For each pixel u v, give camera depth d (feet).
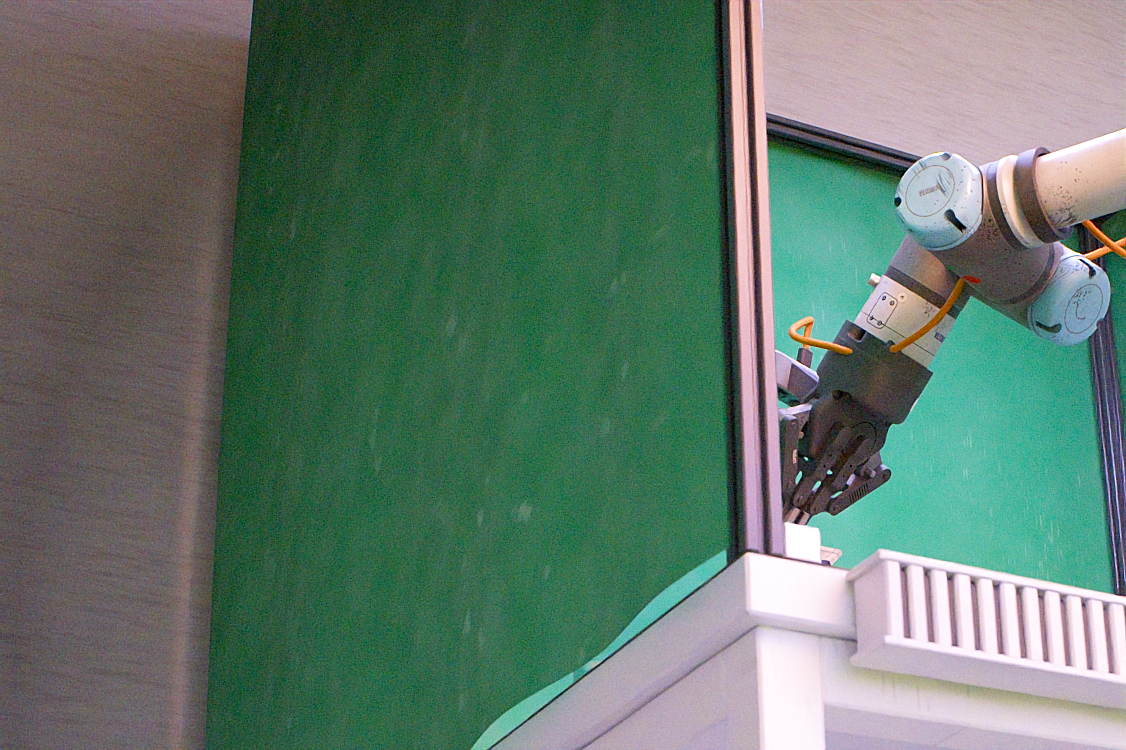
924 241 4.936
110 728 5.932
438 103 4.916
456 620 4.314
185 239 6.509
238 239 6.286
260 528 5.683
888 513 7.273
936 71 8.388
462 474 4.393
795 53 8.036
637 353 3.700
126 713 5.970
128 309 6.342
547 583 3.910
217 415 6.390
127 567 6.101
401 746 4.531
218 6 6.819
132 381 6.280
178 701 6.060
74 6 6.548
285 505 5.464
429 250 4.815
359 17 5.521
